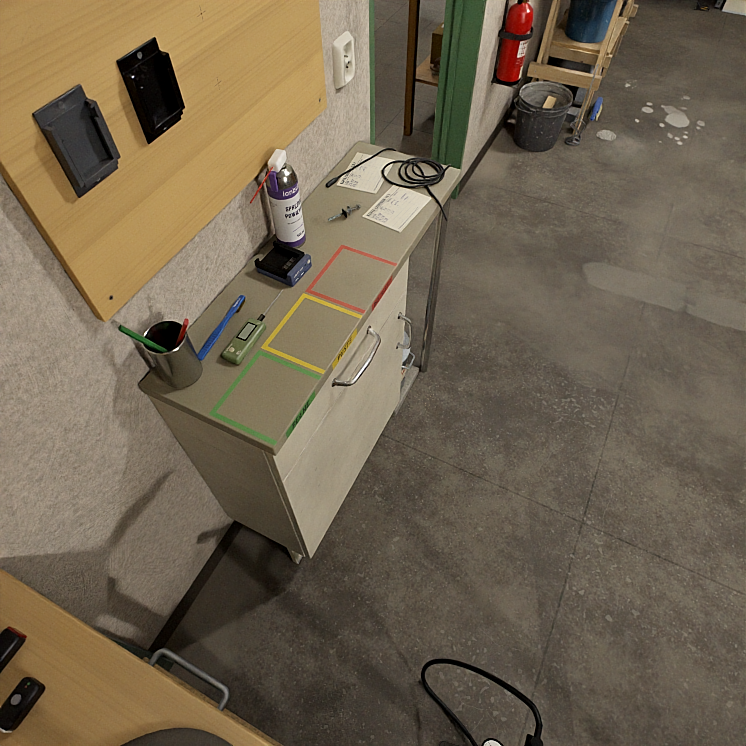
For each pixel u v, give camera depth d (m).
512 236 2.499
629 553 1.659
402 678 1.469
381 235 1.214
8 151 0.604
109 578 1.142
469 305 2.253
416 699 1.441
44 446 0.841
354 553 1.664
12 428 0.774
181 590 1.484
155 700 0.707
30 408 0.790
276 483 1.082
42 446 0.837
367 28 1.262
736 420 1.928
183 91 0.801
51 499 0.898
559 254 2.428
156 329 0.933
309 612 1.567
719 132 2.982
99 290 0.798
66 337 0.801
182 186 0.874
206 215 0.955
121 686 0.716
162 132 0.789
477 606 1.574
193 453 1.200
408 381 1.991
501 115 2.884
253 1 0.863
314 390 0.981
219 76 0.857
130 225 0.805
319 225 1.235
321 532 1.500
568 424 1.923
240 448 1.007
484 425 1.922
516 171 2.787
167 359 0.904
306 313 1.081
